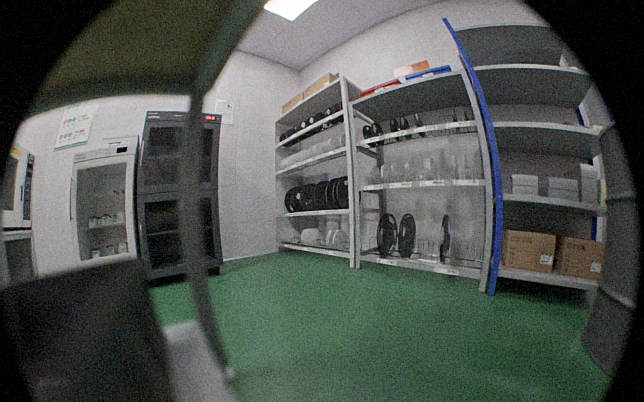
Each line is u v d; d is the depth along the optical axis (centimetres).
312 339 58.6
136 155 79.0
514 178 57.1
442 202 121.9
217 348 36.1
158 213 126.5
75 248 51.8
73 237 50.2
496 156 58.2
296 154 184.8
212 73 21.9
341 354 50.4
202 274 33.6
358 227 133.9
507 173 79.6
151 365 12.3
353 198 134.3
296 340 58.1
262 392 35.8
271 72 177.7
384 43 110.5
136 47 8.7
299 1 75.4
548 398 11.6
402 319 66.2
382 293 92.7
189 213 30.7
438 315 64.6
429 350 46.0
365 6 79.0
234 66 144.2
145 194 87.5
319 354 50.9
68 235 66.2
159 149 115.6
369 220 174.3
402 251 121.4
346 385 38.2
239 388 36.1
